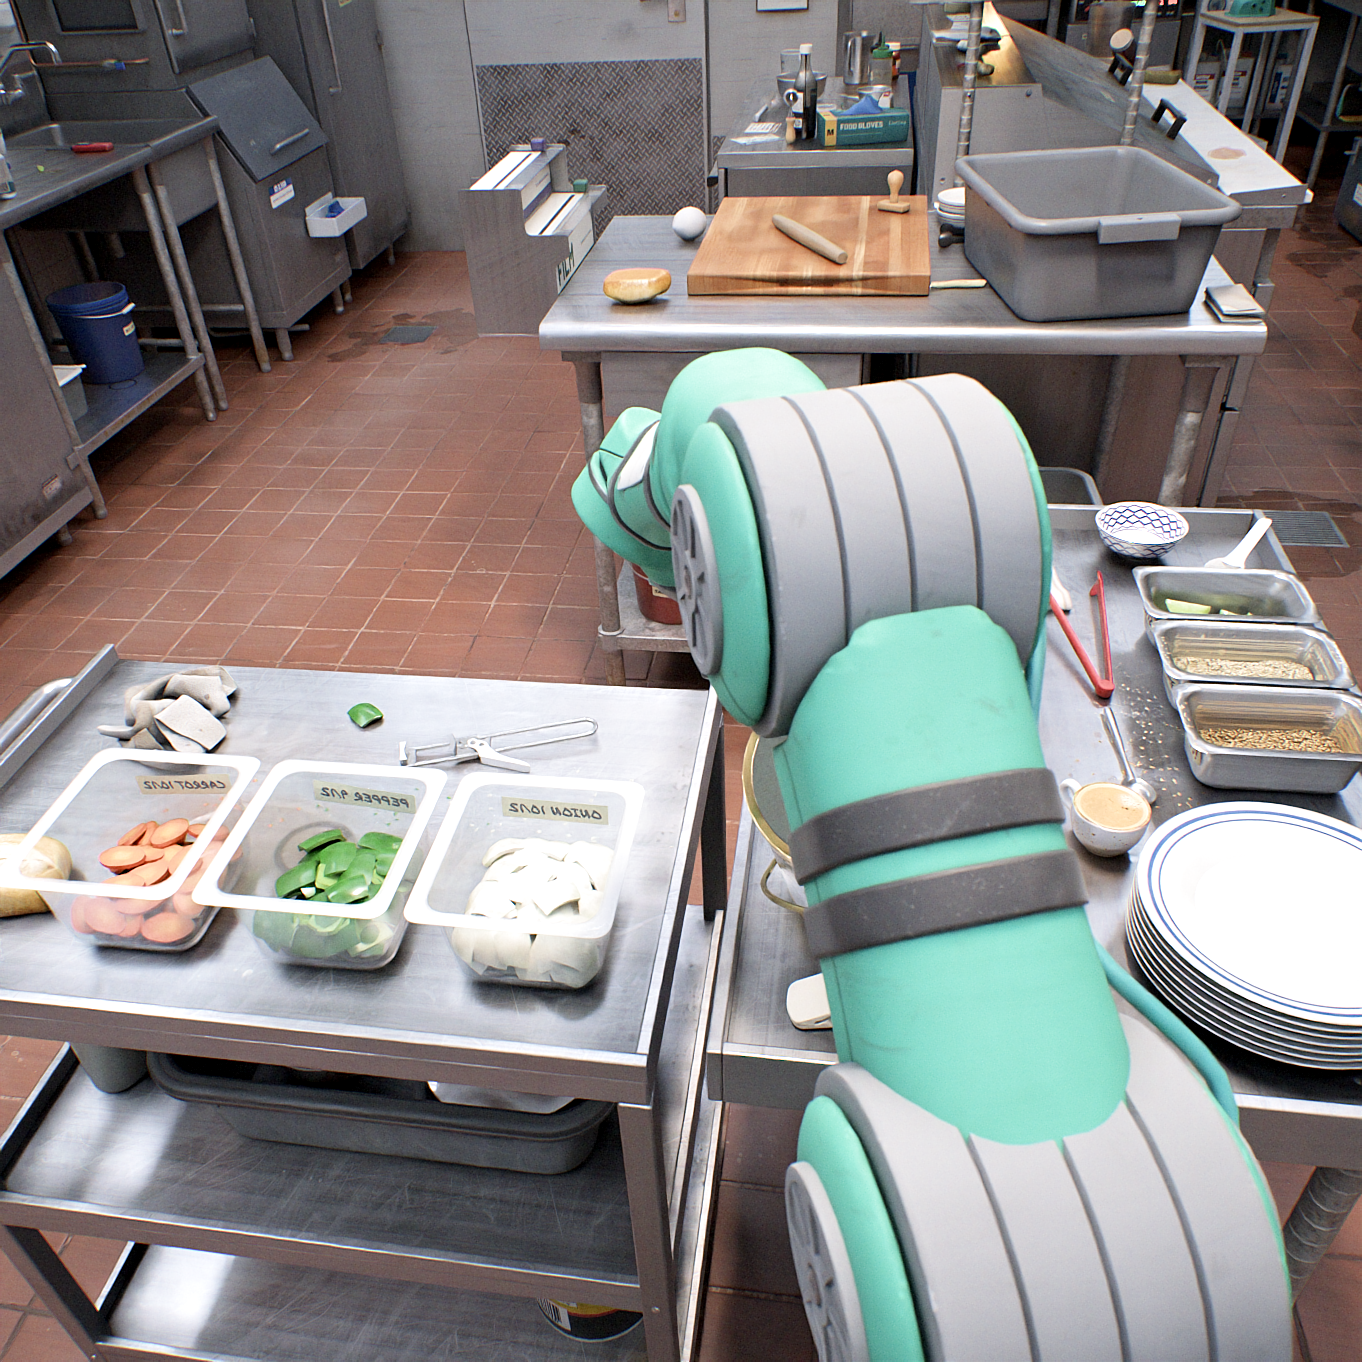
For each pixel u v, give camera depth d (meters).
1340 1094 0.828
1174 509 1.466
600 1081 0.861
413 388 4.307
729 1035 0.895
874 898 0.299
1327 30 6.758
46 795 1.157
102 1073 1.245
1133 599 1.359
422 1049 0.871
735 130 3.478
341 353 4.651
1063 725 1.178
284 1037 0.890
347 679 1.293
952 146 2.477
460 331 4.792
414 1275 1.108
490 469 3.711
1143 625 1.315
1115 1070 0.288
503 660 2.833
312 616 3.048
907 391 0.333
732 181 3.284
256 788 1.149
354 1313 1.383
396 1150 1.164
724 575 0.321
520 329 2.216
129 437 4.073
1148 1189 0.269
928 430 0.318
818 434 0.317
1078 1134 0.278
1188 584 1.285
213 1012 0.899
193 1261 1.445
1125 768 1.114
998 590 0.316
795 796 0.339
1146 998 0.324
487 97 5.264
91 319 3.690
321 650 2.912
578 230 2.305
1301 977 0.845
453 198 5.599
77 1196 1.175
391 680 1.287
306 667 2.853
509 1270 1.070
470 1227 1.127
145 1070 1.285
